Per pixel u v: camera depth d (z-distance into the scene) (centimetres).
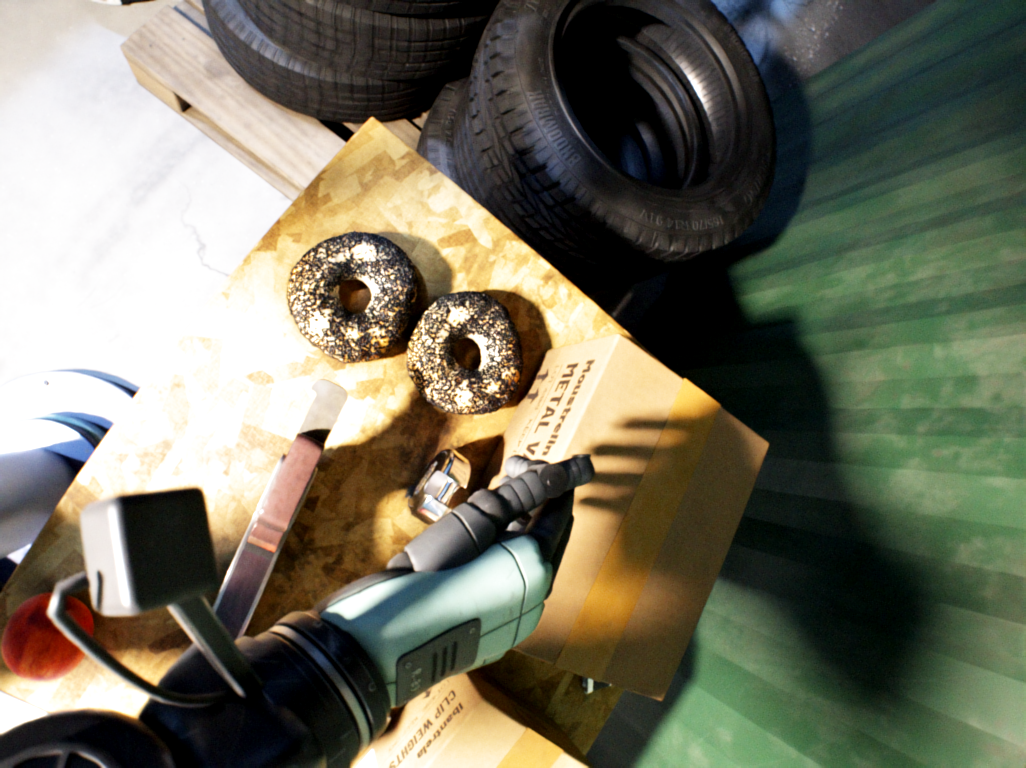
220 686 14.4
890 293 76.8
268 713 14.1
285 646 16.5
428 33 79.7
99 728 11.9
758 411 87.2
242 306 43.4
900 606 48.1
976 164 73.6
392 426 48.1
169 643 39.7
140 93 103.1
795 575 61.1
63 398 92.9
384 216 48.4
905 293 74.1
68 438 85.8
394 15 75.9
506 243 53.1
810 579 59.0
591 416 40.1
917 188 83.4
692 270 142.7
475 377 47.9
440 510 42.8
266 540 37.7
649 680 41.4
